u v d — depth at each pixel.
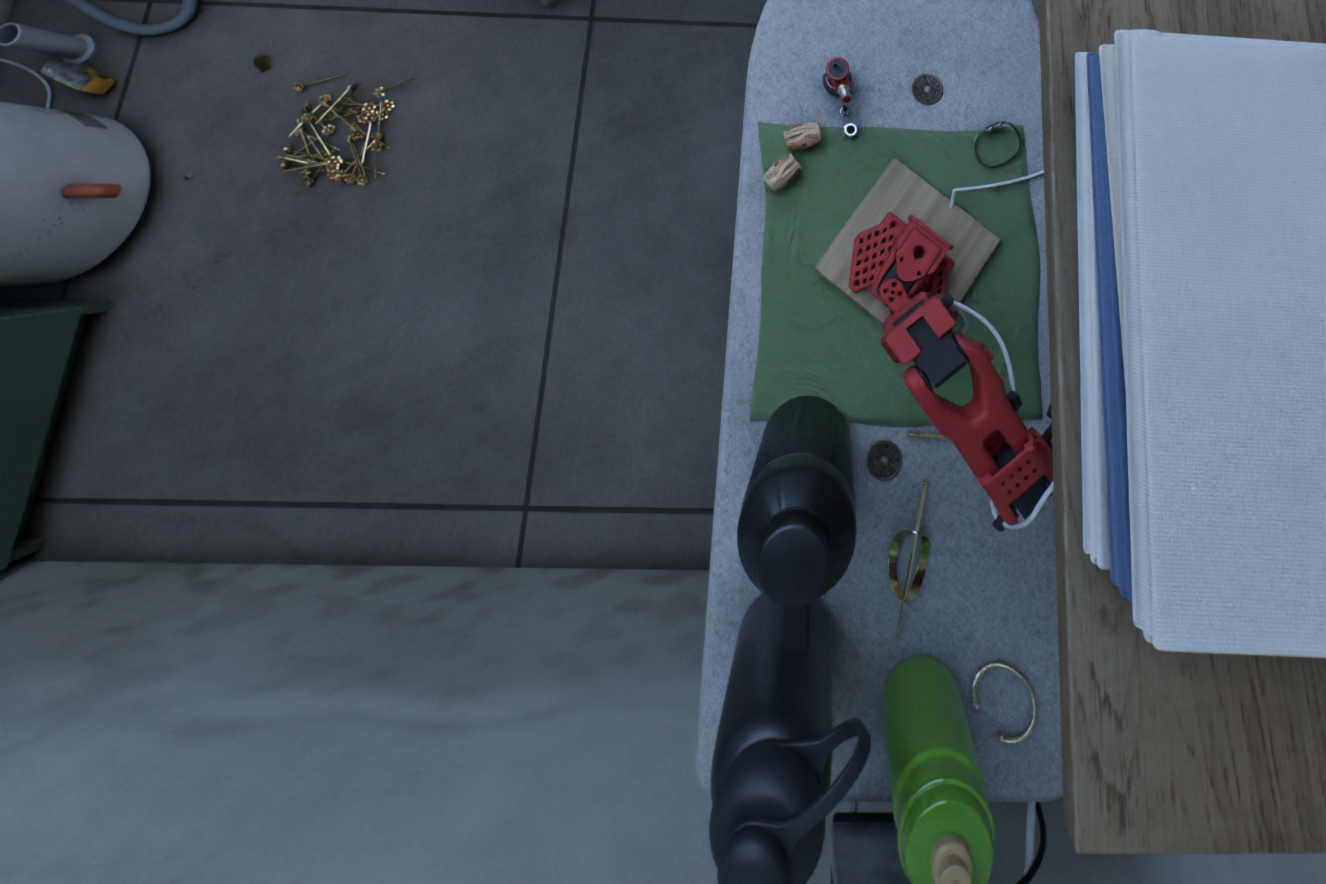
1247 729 0.369
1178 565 0.309
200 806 0.874
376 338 1.563
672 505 1.508
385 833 0.845
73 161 1.430
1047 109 0.451
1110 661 0.373
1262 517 0.315
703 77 1.740
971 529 0.754
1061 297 0.418
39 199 1.360
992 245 0.812
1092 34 0.459
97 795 0.885
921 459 0.768
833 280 0.794
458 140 1.677
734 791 0.487
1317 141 0.359
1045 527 0.757
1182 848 0.355
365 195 1.636
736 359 0.785
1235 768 0.364
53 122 1.443
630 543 1.487
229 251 1.593
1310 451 0.323
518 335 1.577
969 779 0.574
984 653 0.726
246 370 1.536
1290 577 0.310
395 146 1.667
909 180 0.826
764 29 0.880
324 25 1.730
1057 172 0.436
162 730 0.995
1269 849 0.356
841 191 0.835
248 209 1.617
